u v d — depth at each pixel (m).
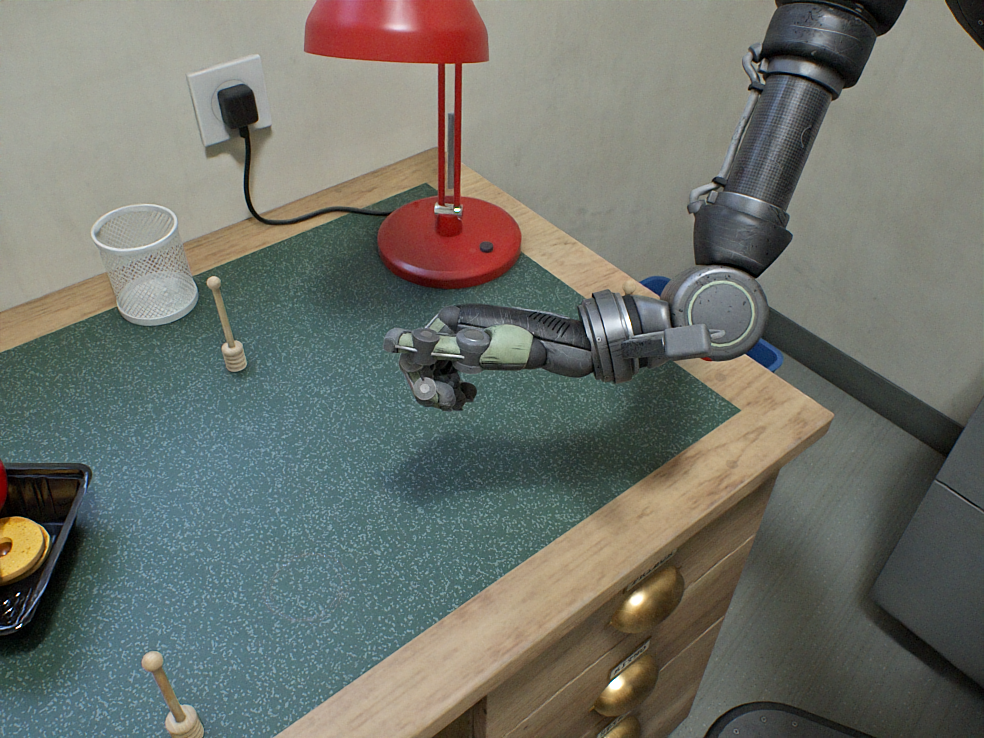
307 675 0.647
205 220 1.041
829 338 1.911
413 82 1.124
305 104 1.041
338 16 0.589
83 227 0.950
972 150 1.496
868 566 1.611
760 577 1.589
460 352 0.569
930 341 1.719
